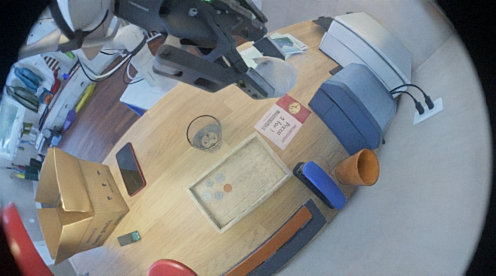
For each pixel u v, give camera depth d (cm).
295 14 65.8
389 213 16.4
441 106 11.1
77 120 126.4
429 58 17.9
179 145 35.0
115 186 32.0
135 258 29.0
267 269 24.6
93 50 5.6
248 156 33.4
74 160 20.0
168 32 6.9
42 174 12.7
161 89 56.3
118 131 118.8
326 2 43.2
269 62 12.5
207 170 30.9
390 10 19.3
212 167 31.0
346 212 28.8
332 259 20.3
